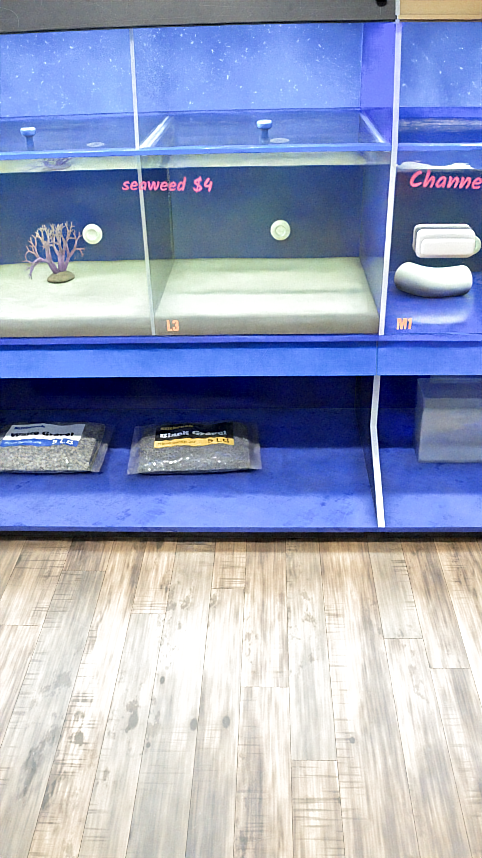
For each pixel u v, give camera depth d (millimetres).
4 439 1536
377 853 864
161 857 867
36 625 1204
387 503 1390
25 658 1143
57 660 1139
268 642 1162
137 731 1024
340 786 943
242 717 1041
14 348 1367
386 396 1690
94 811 920
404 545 1356
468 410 1686
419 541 1364
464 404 1693
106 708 1059
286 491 1432
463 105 1547
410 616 1201
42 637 1181
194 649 1153
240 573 1303
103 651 1153
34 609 1236
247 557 1339
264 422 1663
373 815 906
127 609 1232
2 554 1362
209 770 968
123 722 1037
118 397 1716
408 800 922
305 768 967
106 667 1125
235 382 1685
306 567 1312
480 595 1237
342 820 902
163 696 1076
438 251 1193
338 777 958
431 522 1337
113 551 1363
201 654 1144
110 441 1609
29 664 1133
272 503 1400
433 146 1147
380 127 1266
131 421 1682
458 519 1342
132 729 1027
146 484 1465
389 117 1168
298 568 1310
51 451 1499
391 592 1251
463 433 1600
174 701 1067
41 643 1170
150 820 909
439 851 863
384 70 1211
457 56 1498
